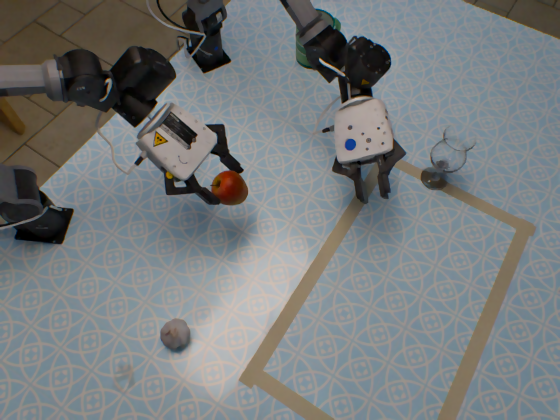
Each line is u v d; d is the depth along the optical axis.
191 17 0.986
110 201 0.941
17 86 0.596
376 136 0.772
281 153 1.006
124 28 2.178
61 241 0.892
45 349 0.802
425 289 0.869
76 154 0.992
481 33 1.196
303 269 0.882
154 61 0.667
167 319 0.831
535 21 2.267
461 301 0.860
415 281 0.876
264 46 1.156
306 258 0.892
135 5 2.254
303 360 0.803
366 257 0.896
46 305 0.838
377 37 1.181
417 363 0.805
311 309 0.846
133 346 0.808
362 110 0.787
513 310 0.854
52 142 1.865
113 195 0.947
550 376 0.800
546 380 0.797
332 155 1.007
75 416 0.754
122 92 0.668
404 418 0.764
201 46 1.064
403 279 0.877
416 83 1.110
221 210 0.937
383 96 1.089
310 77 1.111
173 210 0.935
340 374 0.794
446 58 1.152
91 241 0.899
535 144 1.033
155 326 0.825
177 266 0.879
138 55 0.645
